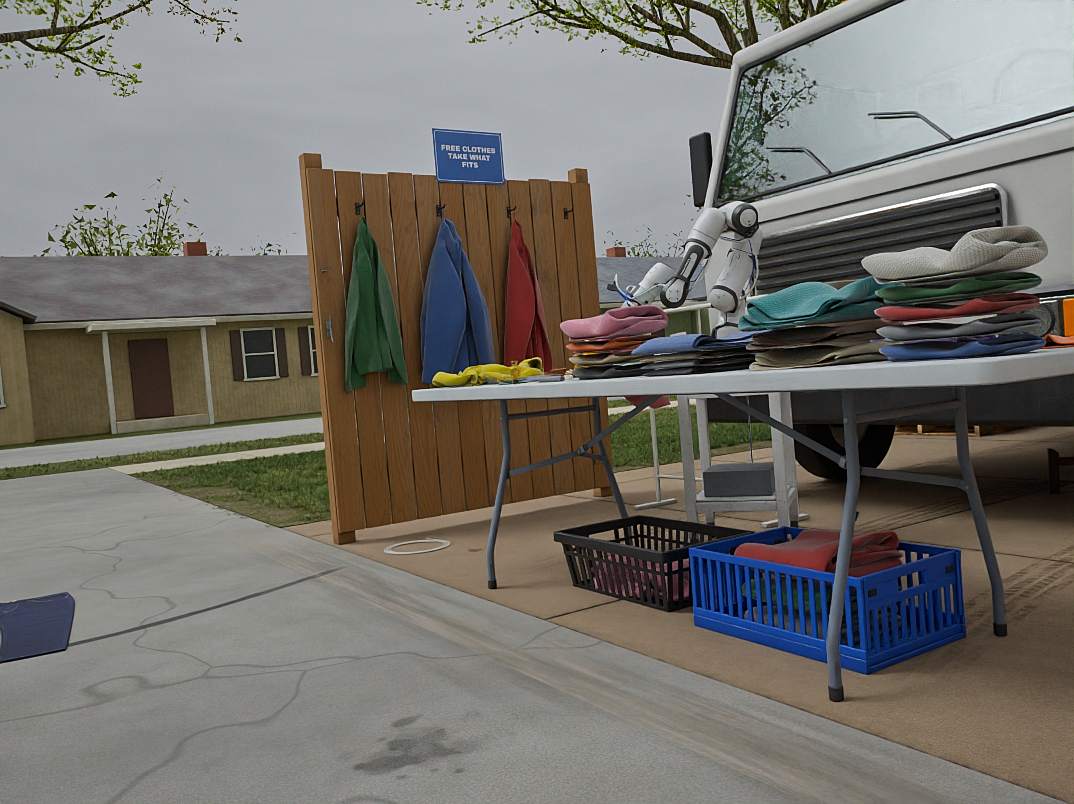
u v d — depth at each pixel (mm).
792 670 2240
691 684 2202
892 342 1921
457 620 2945
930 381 1703
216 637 2981
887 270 1882
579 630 2723
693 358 2360
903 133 3955
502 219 4997
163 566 4313
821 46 4600
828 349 2182
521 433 5043
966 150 3557
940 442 6675
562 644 2601
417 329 4717
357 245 4488
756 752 1801
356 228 4548
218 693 2423
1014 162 3394
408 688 2339
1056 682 2028
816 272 4228
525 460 5054
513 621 2879
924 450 6290
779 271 4375
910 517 4008
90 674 2688
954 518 3908
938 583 2326
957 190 3601
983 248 1718
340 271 4500
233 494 7034
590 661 2433
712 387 2193
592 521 4570
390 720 2130
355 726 2111
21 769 2021
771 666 2280
